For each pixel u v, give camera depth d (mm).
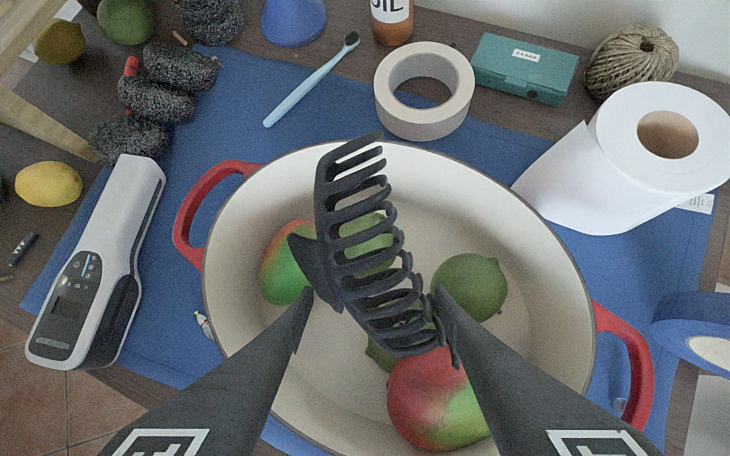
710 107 288
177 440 81
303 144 439
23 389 1145
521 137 412
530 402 92
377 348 301
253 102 466
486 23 471
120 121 433
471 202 319
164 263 407
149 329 383
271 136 447
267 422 344
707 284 346
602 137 288
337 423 278
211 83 453
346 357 350
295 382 314
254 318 335
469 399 234
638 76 364
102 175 452
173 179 441
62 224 437
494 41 429
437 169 304
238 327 295
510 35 461
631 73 366
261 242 363
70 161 466
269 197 332
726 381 709
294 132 445
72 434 1087
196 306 388
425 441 242
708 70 431
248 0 527
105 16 468
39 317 341
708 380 745
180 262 406
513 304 348
